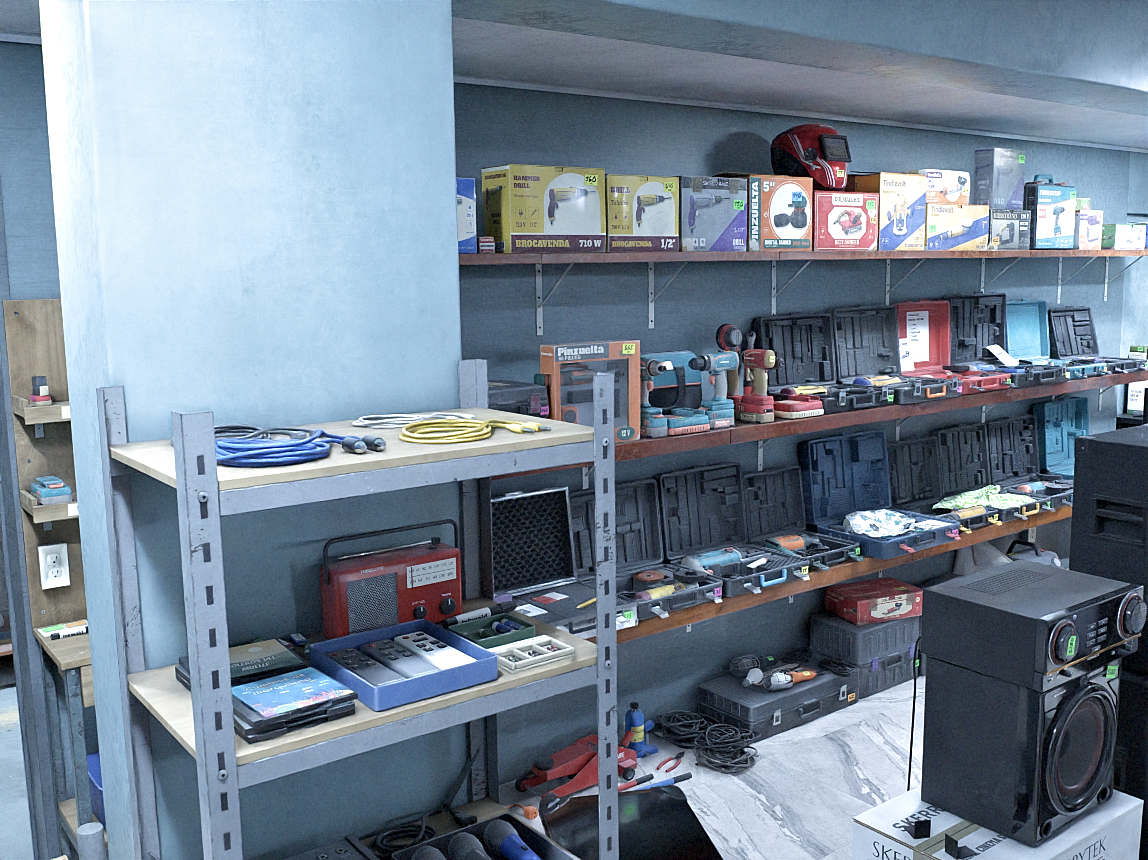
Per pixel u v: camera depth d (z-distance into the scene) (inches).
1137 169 243.23
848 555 172.53
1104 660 100.32
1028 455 225.64
